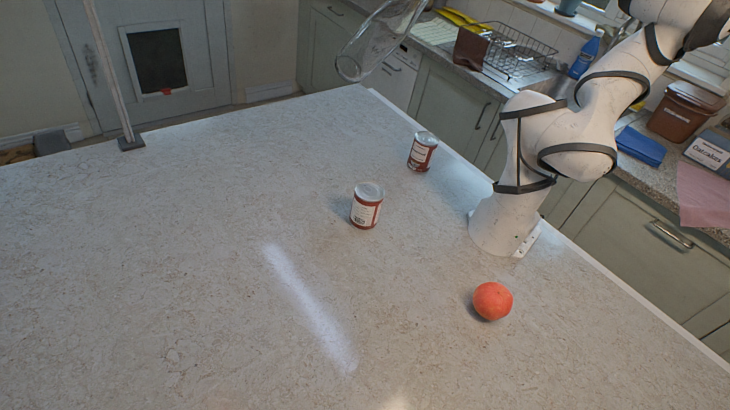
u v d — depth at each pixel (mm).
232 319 773
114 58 2197
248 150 1154
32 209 887
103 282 787
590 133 737
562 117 770
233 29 2496
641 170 1346
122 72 2270
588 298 945
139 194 969
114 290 778
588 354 835
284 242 930
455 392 735
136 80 2331
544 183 863
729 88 1485
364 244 962
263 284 840
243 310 790
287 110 1338
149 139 1123
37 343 684
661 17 722
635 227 1411
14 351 669
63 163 1005
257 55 2718
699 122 1443
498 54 1925
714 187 1338
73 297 755
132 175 1011
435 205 1103
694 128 1465
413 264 940
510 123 843
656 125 1552
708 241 1238
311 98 1417
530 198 877
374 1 2221
